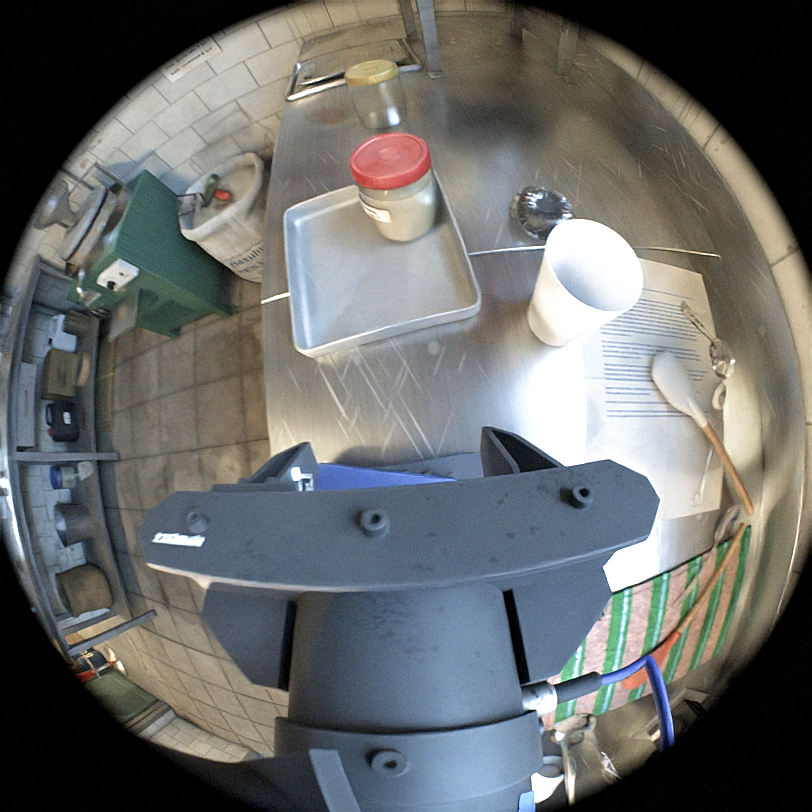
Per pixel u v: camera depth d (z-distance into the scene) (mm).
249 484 68
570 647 55
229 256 1023
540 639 59
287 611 71
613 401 281
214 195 907
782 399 195
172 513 57
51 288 965
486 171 317
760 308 210
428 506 57
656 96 198
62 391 1185
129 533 1377
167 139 626
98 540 1194
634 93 234
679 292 274
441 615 56
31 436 752
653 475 269
